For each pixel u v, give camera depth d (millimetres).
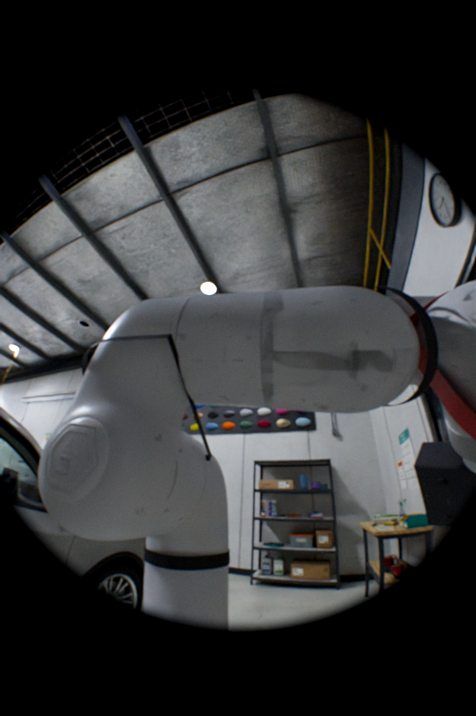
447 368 124
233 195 3568
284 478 3928
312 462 3726
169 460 123
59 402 6892
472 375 110
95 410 121
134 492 102
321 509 3509
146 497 106
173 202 3673
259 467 4152
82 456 102
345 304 117
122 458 105
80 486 96
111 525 97
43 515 1035
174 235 4172
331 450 3921
